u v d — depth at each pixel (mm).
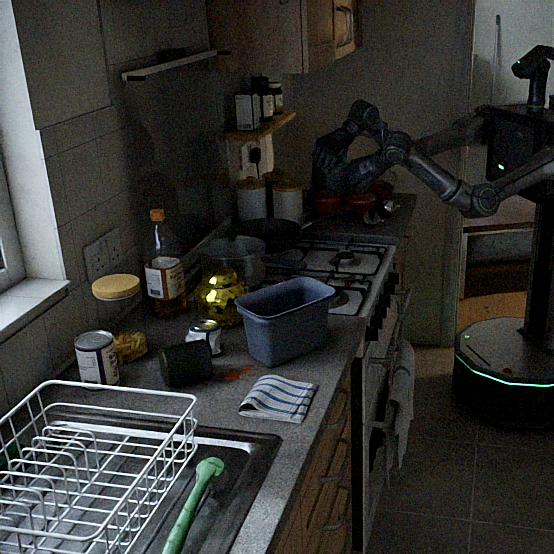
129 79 1684
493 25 7383
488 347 3016
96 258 1657
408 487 2585
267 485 1220
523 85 7566
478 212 2175
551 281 2878
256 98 2399
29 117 1428
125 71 1746
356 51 3069
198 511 1164
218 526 1126
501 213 4088
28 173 1479
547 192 2550
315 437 1353
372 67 3084
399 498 2531
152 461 1093
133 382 1521
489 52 7494
